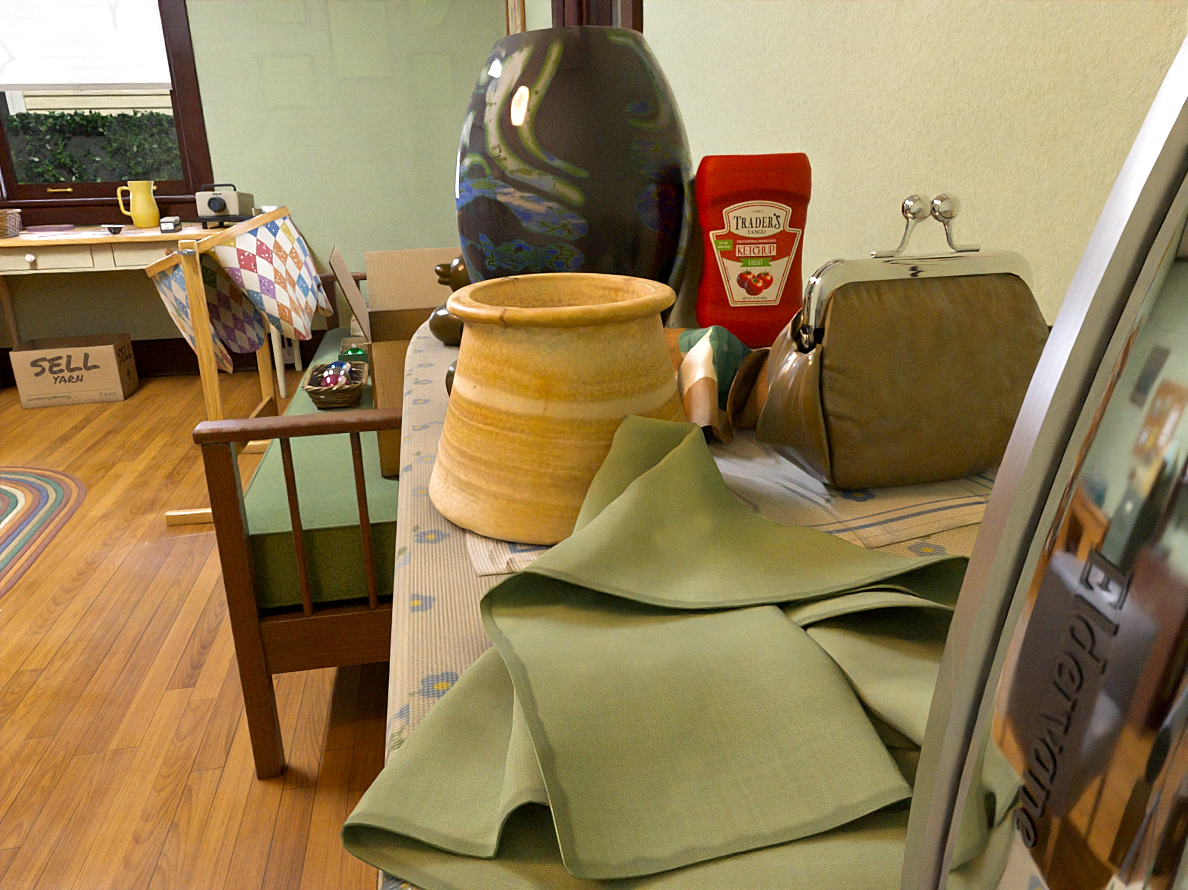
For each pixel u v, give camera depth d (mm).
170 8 4085
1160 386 118
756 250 655
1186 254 117
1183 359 115
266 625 1490
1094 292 129
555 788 228
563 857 213
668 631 306
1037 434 136
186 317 2620
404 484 495
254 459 3255
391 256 1956
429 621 345
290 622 1496
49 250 3723
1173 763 112
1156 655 114
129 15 4094
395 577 395
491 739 266
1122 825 117
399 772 249
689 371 557
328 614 1509
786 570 345
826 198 1012
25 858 1408
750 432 561
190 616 2140
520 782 228
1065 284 647
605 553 339
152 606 2194
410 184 4520
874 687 269
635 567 339
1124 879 118
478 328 414
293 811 1489
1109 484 124
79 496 2925
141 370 4544
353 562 1524
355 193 4486
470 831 233
